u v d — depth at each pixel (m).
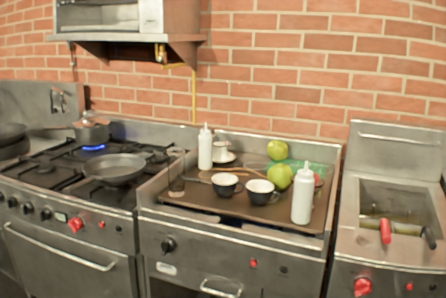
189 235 1.055
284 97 1.606
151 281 1.226
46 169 1.449
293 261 0.949
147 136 1.823
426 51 1.333
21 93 2.071
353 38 1.428
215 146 1.471
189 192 1.218
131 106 1.935
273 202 1.161
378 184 1.361
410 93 1.407
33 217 1.325
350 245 0.931
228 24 1.603
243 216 1.078
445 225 1.008
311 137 1.620
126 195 1.281
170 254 1.107
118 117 1.862
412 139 1.321
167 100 1.841
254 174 1.384
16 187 1.314
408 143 1.331
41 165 1.488
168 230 1.080
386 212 1.381
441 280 0.804
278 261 0.966
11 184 1.322
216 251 1.035
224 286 1.075
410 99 1.414
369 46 1.414
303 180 0.985
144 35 1.343
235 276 1.038
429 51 1.327
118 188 1.313
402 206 1.349
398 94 1.429
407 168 1.359
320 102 1.557
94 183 1.257
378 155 1.388
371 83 1.455
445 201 1.167
